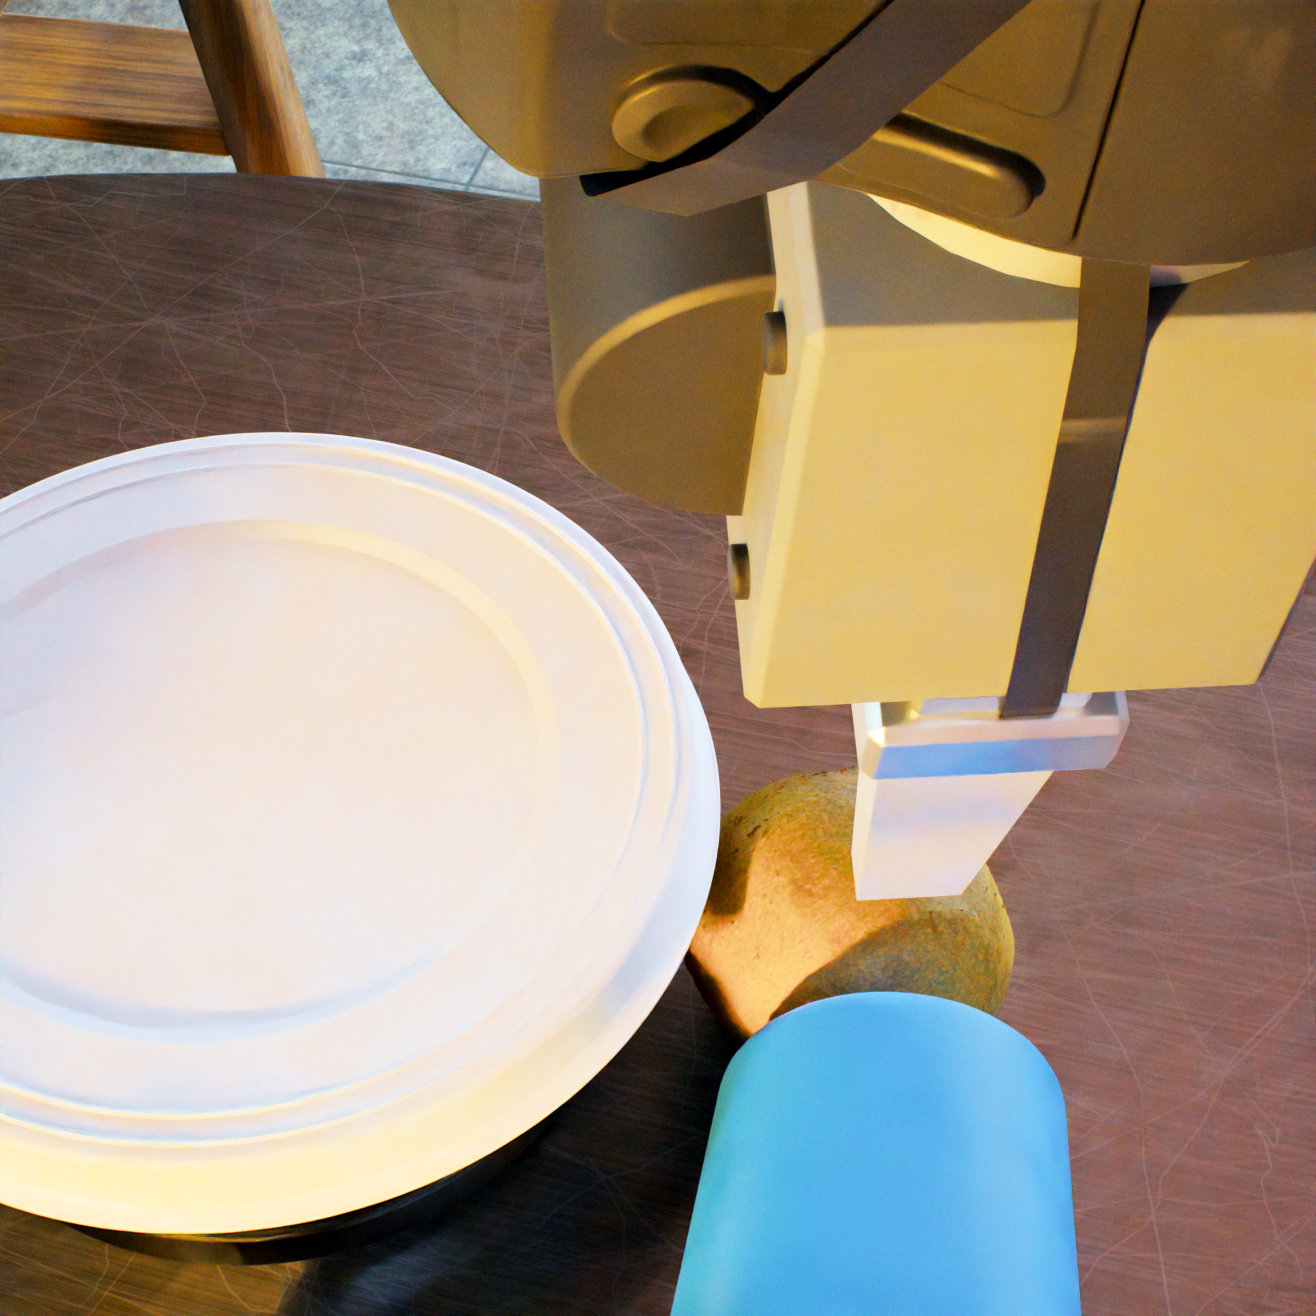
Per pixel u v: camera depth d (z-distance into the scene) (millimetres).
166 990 449
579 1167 489
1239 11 231
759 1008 469
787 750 543
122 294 626
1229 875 521
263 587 500
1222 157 249
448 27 256
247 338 616
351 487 512
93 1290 477
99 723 482
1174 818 530
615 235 316
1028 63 241
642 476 336
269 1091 435
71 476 516
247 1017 445
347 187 645
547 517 506
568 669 484
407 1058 438
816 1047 443
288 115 1735
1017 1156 431
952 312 287
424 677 486
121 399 606
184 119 1746
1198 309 289
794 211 293
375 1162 436
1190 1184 483
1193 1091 494
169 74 1773
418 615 494
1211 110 243
